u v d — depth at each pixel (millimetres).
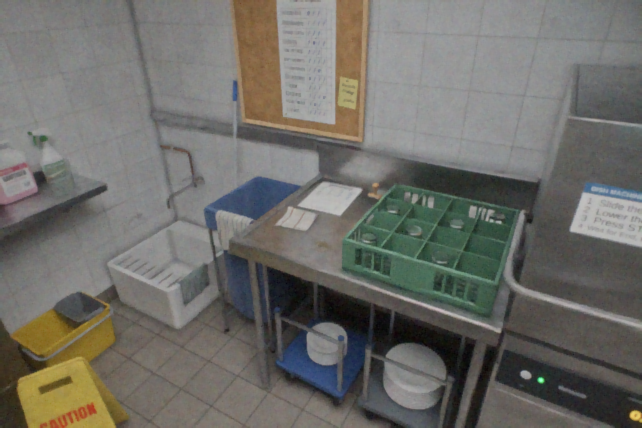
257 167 2358
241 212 2225
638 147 813
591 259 953
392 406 1781
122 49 2309
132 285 2434
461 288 1334
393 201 1639
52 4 1948
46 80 2003
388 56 1707
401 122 1806
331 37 1775
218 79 2214
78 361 1457
